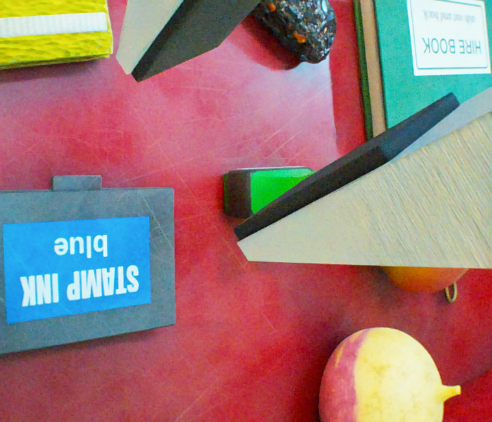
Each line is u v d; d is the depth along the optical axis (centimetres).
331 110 40.1
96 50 27.0
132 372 30.5
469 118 5.5
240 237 8.9
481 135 5.2
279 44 36.7
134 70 8.8
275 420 37.5
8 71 25.8
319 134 39.3
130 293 28.3
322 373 40.3
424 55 43.7
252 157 35.6
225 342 34.6
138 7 7.9
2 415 25.9
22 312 24.8
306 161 38.6
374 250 6.9
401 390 34.4
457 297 52.0
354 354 36.7
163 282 29.5
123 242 28.0
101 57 27.9
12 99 26.0
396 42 41.3
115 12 29.3
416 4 42.9
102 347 29.4
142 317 28.8
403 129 6.6
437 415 35.6
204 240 33.4
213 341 34.0
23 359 26.6
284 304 37.7
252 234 8.6
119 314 27.9
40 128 27.0
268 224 8.3
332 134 40.2
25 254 24.8
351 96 41.4
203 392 33.6
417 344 37.8
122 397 30.2
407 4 42.1
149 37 8.0
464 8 47.7
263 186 32.4
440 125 6.5
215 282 34.0
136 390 30.7
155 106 31.0
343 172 6.8
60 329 26.0
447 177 5.7
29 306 25.0
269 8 33.8
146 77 8.9
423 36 43.6
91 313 27.0
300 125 38.1
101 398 29.4
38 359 27.1
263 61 35.9
